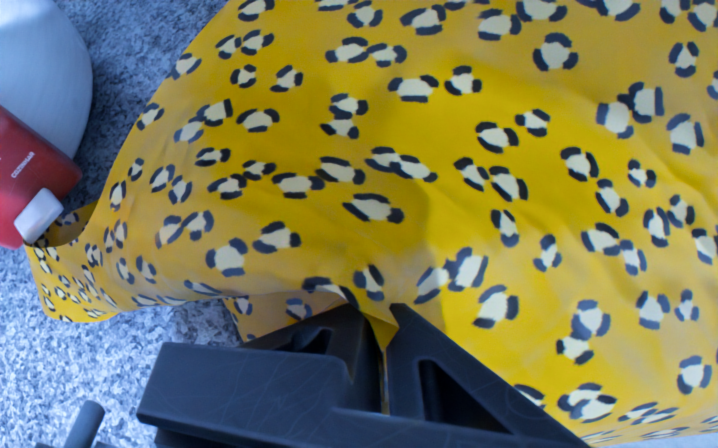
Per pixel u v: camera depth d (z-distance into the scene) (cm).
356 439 5.3
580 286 10.5
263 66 14.3
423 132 11.8
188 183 12.9
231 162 12.5
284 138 12.6
